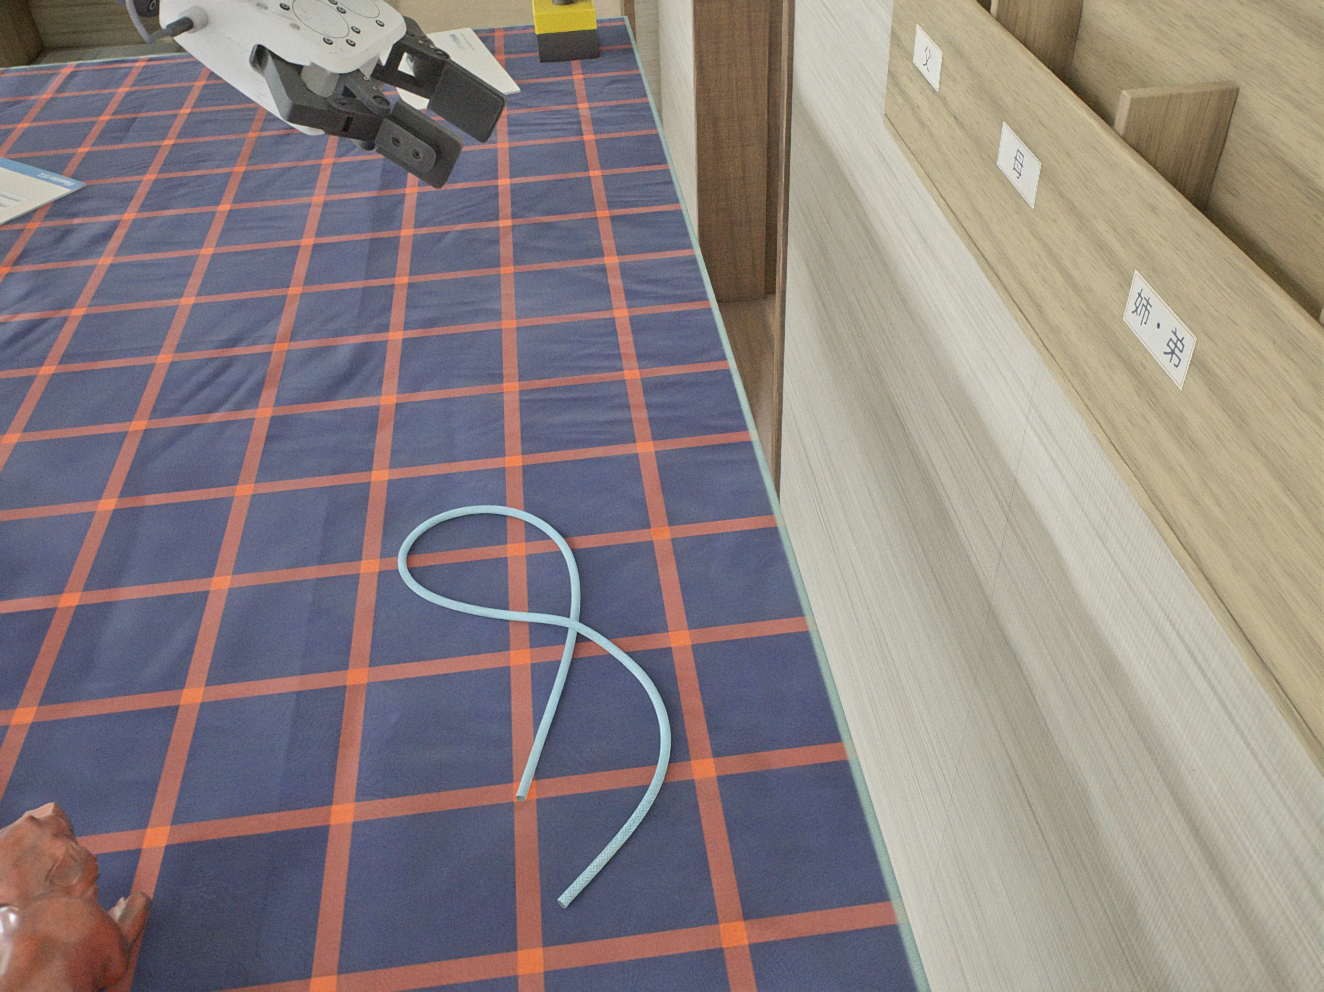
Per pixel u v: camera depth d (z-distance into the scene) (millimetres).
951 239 812
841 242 1141
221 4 575
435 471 722
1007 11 560
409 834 518
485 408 773
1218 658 513
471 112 665
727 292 2402
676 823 516
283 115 569
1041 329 529
